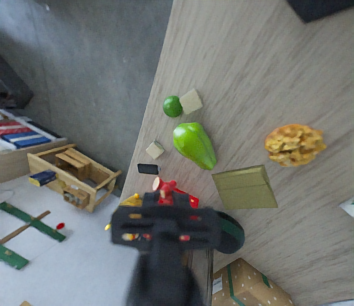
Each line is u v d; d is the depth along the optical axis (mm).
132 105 1344
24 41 1486
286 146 264
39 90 1683
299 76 243
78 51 1326
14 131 1665
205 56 272
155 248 127
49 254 1205
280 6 225
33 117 1912
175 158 383
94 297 1110
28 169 1656
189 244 181
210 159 303
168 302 111
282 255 386
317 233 333
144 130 382
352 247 323
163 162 403
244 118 288
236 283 408
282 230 358
